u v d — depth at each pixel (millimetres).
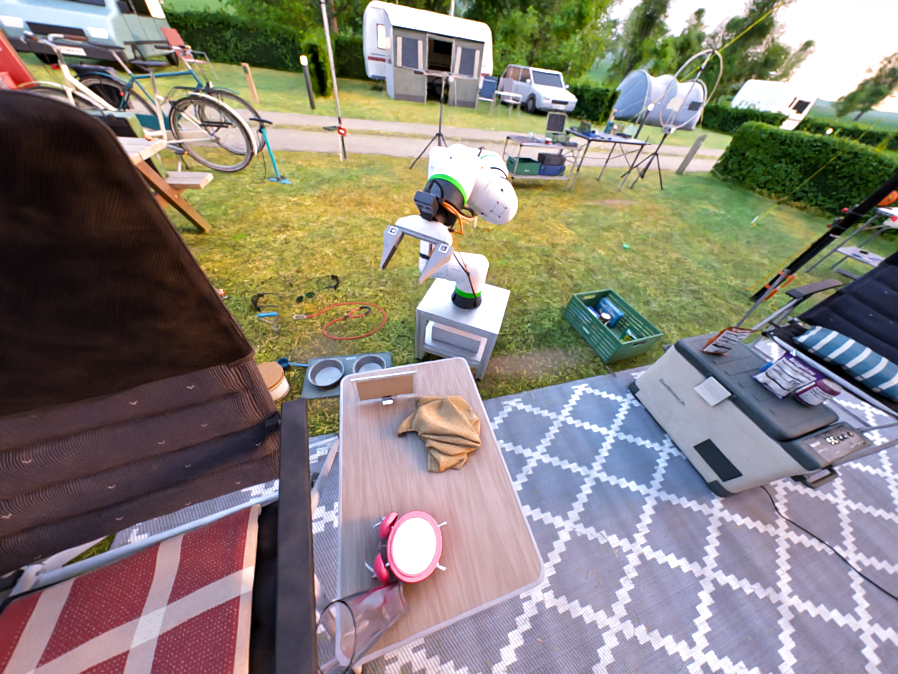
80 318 328
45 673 425
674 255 2908
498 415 1339
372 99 9188
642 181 5132
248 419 541
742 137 5343
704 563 1003
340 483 642
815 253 2019
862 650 884
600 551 995
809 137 4552
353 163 3979
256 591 520
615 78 44574
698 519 1108
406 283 2029
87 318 331
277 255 2111
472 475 687
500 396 1424
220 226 2313
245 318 1614
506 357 1621
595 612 878
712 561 1010
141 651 452
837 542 1103
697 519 1107
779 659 848
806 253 2075
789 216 4526
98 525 526
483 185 647
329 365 1425
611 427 1362
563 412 1392
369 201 3049
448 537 592
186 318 386
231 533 575
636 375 1629
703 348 1222
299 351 1487
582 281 2335
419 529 555
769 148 4938
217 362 460
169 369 426
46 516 483
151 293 343
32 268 282
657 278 2519
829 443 946
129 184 285
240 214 2505
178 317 379
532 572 566
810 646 877
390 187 3443
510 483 683
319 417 1239
